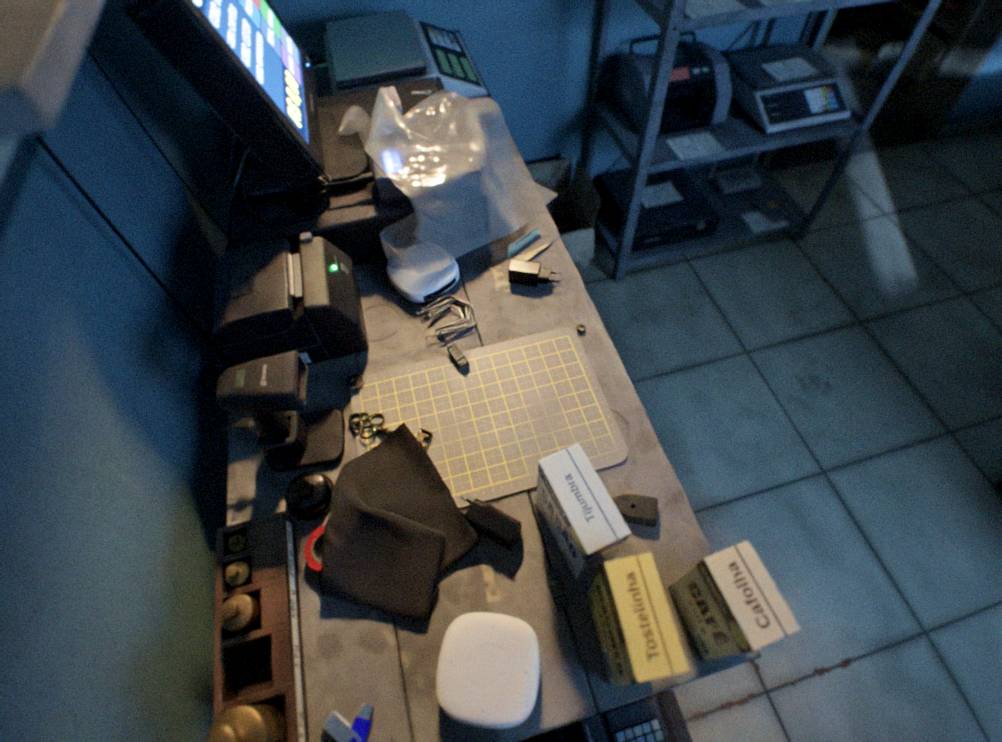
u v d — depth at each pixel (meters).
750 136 1.593
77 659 0.461
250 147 0.721
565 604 0.602
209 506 0.773
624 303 1.885
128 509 0.587
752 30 1.693
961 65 2.141
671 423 1.618
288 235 0.831
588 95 1.732
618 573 0.475
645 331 1.814
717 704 1.211
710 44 1.695
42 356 0.513
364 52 1.142
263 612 0.578
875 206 2.130
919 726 1.169
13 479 0.443
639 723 1.032
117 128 0.770
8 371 0.466
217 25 0.630
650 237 1.837
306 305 0.704
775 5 1.223
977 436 1.559
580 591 0.620
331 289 0.737
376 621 0.608
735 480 1.510
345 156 0.900
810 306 1.852
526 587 0.624
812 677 1.234
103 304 0.635
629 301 1.889
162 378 0.731
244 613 0.565
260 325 0.707
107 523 0.547
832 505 1.460
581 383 0.774
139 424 0.649
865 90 2.606
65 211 0.603
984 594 1.317
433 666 0.581
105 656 0.495
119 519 0.568
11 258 0.501
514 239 0.949
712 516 1.456
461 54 1.249
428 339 0.831
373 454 0.719
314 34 1.367
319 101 1.045
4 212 0.505
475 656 0.557
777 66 1.619
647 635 0.446
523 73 1.611
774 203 1.987
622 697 0.559
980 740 1.143
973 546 1.384
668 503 0.675
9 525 0.427
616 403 0.758
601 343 0.817
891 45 2.523
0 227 0.496
